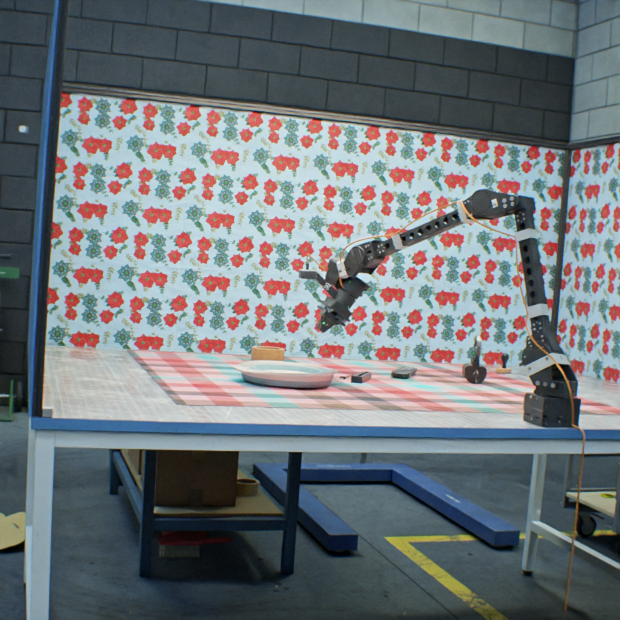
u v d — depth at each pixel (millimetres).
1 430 5540
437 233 2357
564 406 2093
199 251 3131
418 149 3319
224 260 3157
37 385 1760
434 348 3398
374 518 4241
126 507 4108
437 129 3316
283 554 3387
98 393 2108
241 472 4007
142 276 3085
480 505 4608
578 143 3394
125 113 3026
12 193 6264
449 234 3378
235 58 6619
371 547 3793
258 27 6646
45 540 1792
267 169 3173
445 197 3362
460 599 3240
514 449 2061
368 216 3287
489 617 3078
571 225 3452
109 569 3281
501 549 3876
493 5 7147
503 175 3419
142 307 3093
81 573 3213
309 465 4871
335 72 6835
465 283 3411
